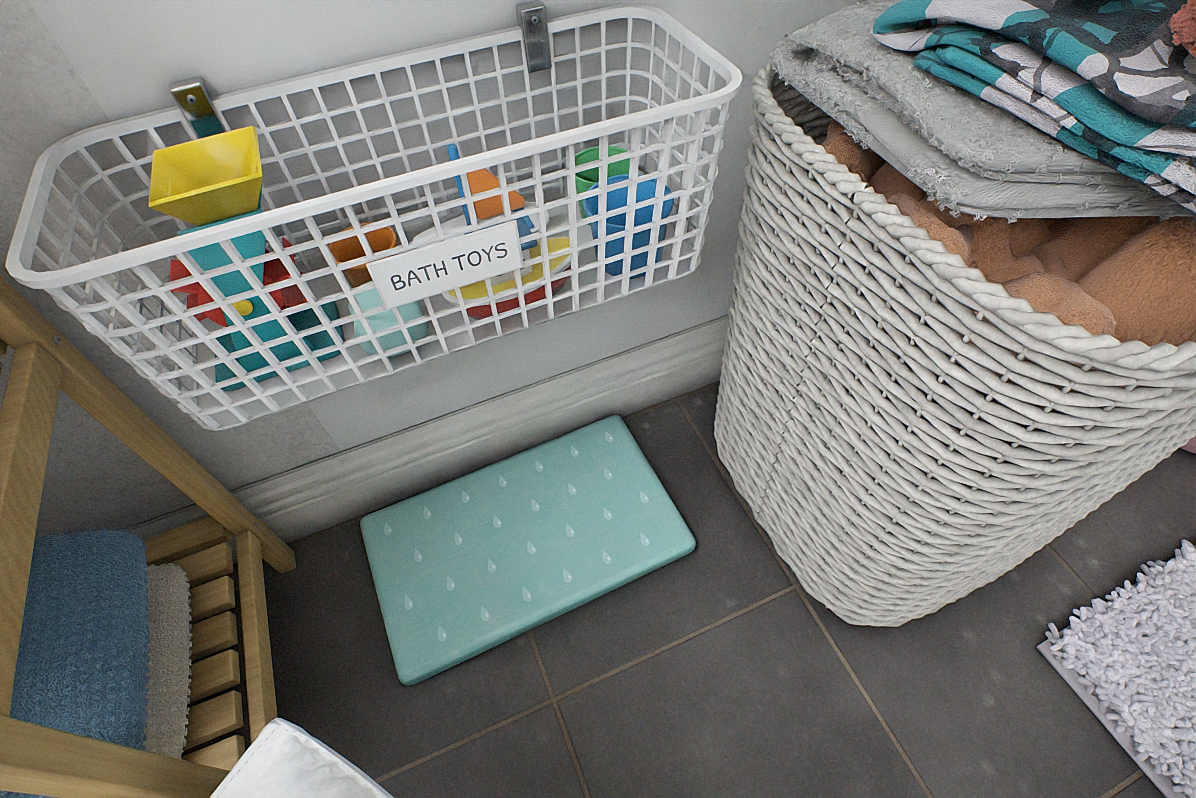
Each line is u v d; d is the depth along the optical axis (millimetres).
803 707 693
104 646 509
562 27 495
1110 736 658
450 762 674
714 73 447
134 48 403
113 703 481
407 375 726
